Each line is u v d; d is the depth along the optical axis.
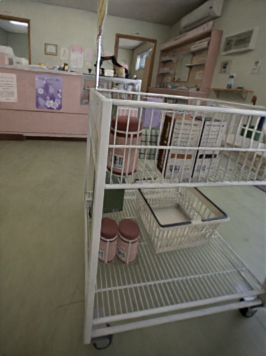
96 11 3.359
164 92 3.188
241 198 1.158
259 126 1.671
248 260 0.721
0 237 0.715
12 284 0.559
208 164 0.359
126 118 0.333
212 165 0.362
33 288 0.554
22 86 1.653
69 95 1.754
